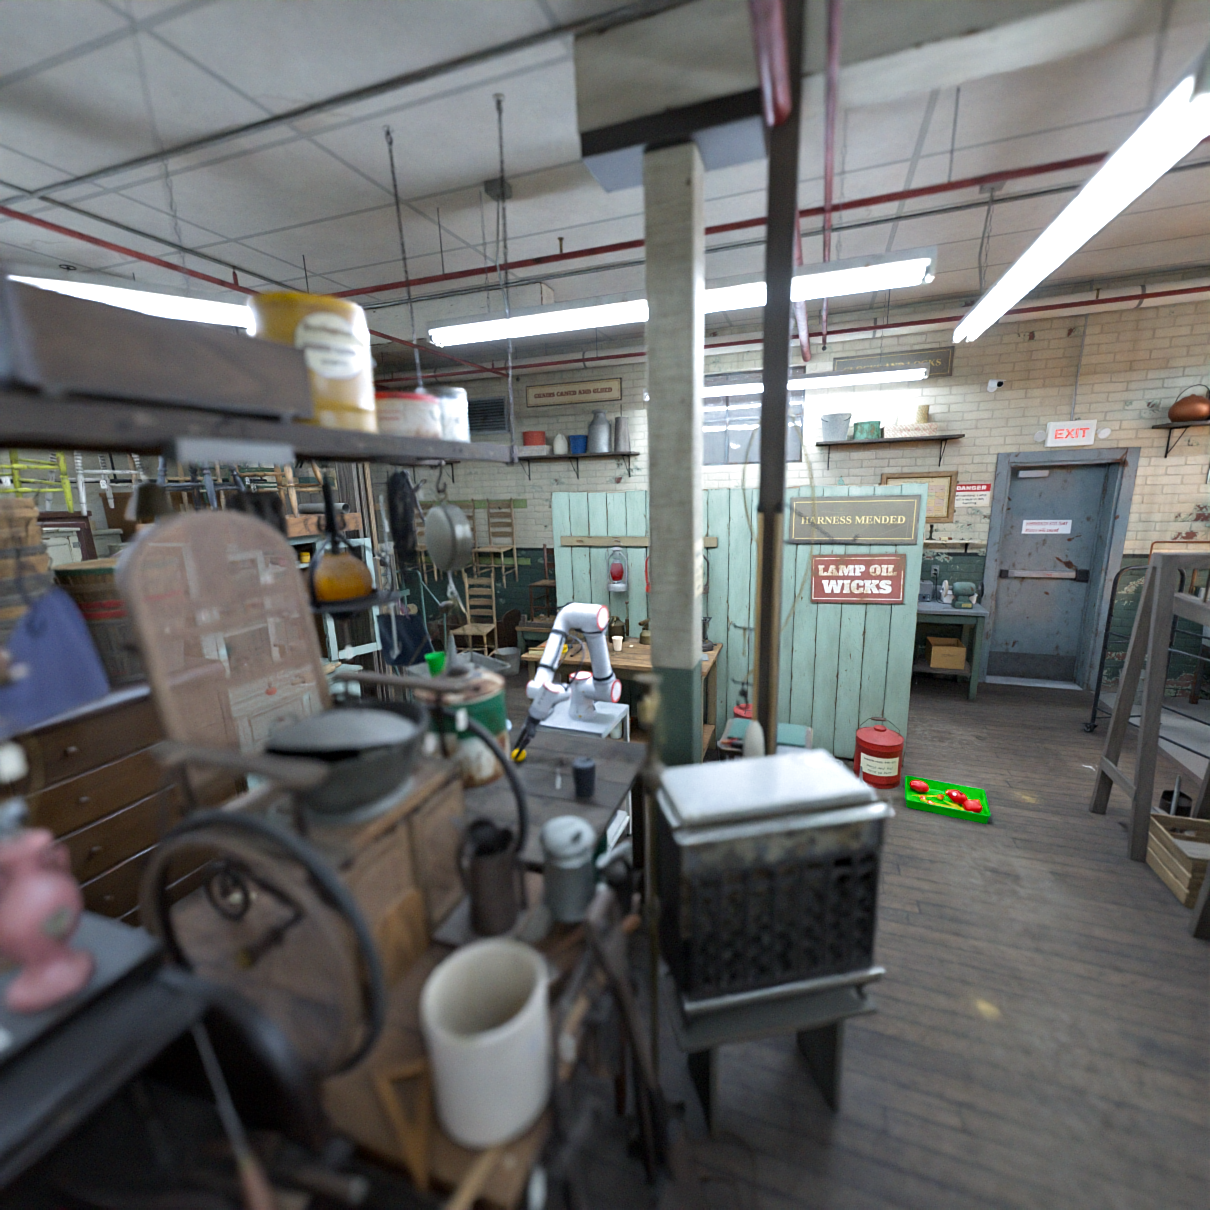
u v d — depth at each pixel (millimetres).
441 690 1502
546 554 6447
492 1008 1264
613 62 1883
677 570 2194
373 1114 1139
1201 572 4729
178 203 2934
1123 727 3132
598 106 1925
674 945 1662
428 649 2461
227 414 1391
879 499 3574
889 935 2487
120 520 6668
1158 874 2805
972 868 2893
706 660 3727
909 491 3521
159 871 1163
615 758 2488
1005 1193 1607
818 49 1696
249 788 3146
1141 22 1572
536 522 6653
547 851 1577
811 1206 1585
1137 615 2960
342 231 3277
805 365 5456
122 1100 1176
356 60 1990
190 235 3294
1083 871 2856
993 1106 1820
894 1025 2086
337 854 1161
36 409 993
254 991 1425
